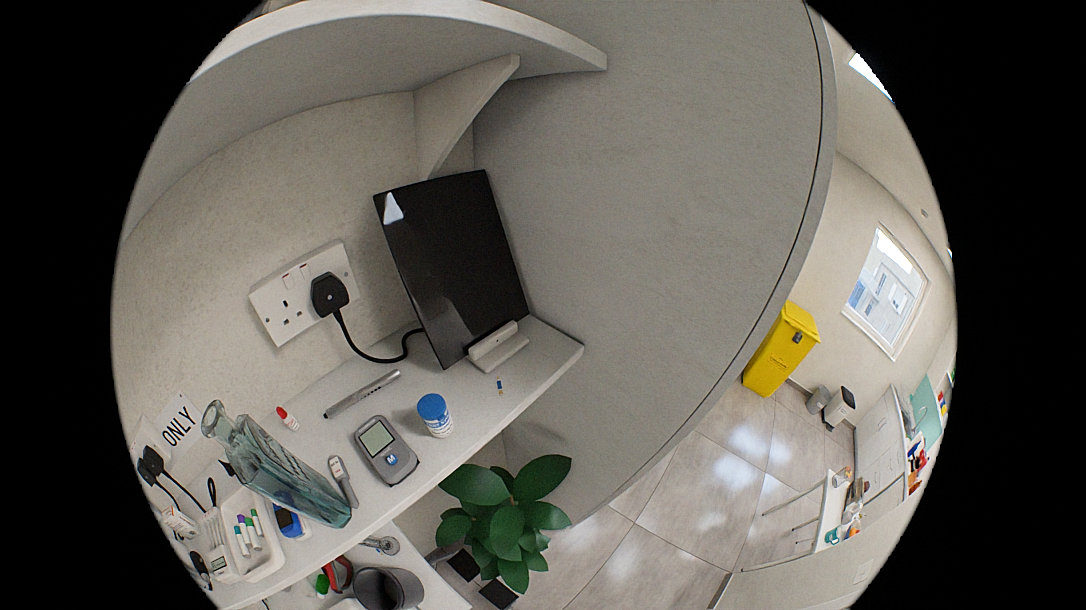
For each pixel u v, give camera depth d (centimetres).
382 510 20.7
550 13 15.6
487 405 32.6
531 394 34.2
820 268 140.2
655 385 36.1
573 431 59.3
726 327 24.7
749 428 174.0
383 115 23.3
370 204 29.3
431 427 26.5
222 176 10.2
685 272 25.6
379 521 19.9
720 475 146.7
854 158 55.4
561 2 13.7
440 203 31.0
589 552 117.3
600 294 35.5
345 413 29.4
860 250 94.5
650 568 103.7
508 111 28.8
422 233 30.0
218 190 10.5
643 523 129.0
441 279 32.8
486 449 95.3
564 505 99.7
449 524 52.7
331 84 11.3
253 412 23.5
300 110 13.7
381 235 33.0
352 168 24.6
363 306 35.7
